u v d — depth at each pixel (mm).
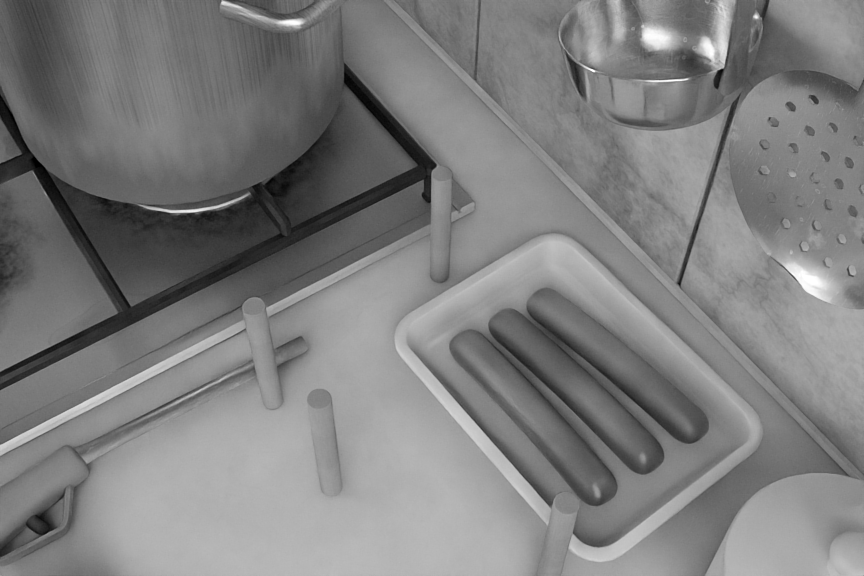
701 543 546
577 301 627
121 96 537
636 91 443
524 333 590
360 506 556
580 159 662
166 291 590
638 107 449
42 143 593
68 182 609
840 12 437
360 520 552
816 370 558
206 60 530
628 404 588
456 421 585
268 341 539
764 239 478
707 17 495
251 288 630
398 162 688
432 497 559
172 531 547
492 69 703
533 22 636
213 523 550
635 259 650
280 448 575
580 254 624
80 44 511
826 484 475
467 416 562
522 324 593
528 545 545
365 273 642
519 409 566
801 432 583
